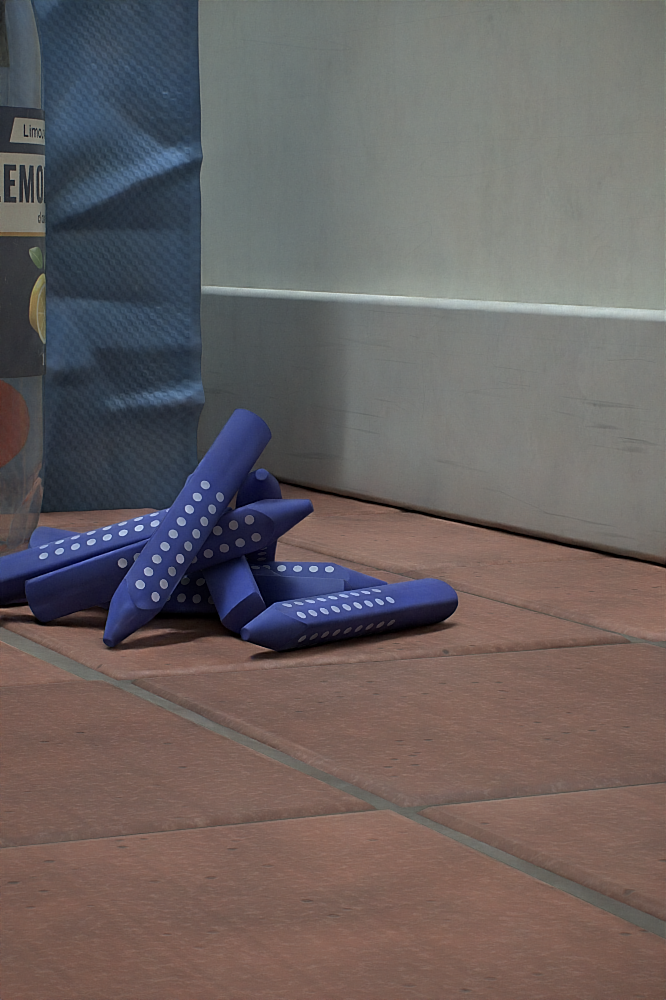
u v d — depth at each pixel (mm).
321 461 1153
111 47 1059
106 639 717
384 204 1113
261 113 1226
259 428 762
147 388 1080
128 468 1082
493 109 1023
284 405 1187
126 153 1063
